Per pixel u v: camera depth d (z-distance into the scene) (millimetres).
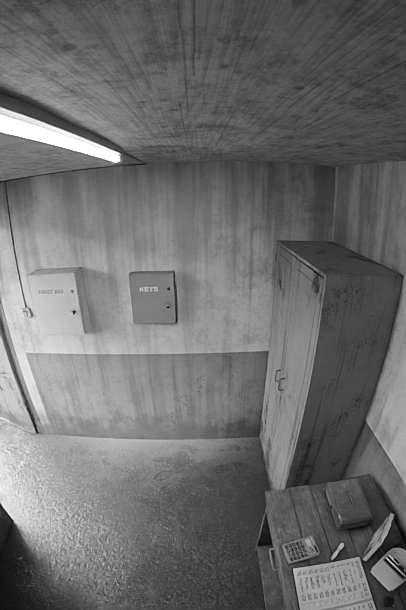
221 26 233
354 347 1311
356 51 254
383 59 258
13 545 1469
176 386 2391
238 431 2601
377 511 1127
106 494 2020
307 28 222
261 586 1345
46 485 2029
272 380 2110
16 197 1807
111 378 2352
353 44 239
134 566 1480
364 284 1197
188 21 222
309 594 802
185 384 2386
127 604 1223
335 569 887
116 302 2114
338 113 540
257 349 2285
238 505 1953
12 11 153
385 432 1295
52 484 2047
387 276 1186
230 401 2464
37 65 274
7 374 2343
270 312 2174
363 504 1112
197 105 542
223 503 1975
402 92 350
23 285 2043
